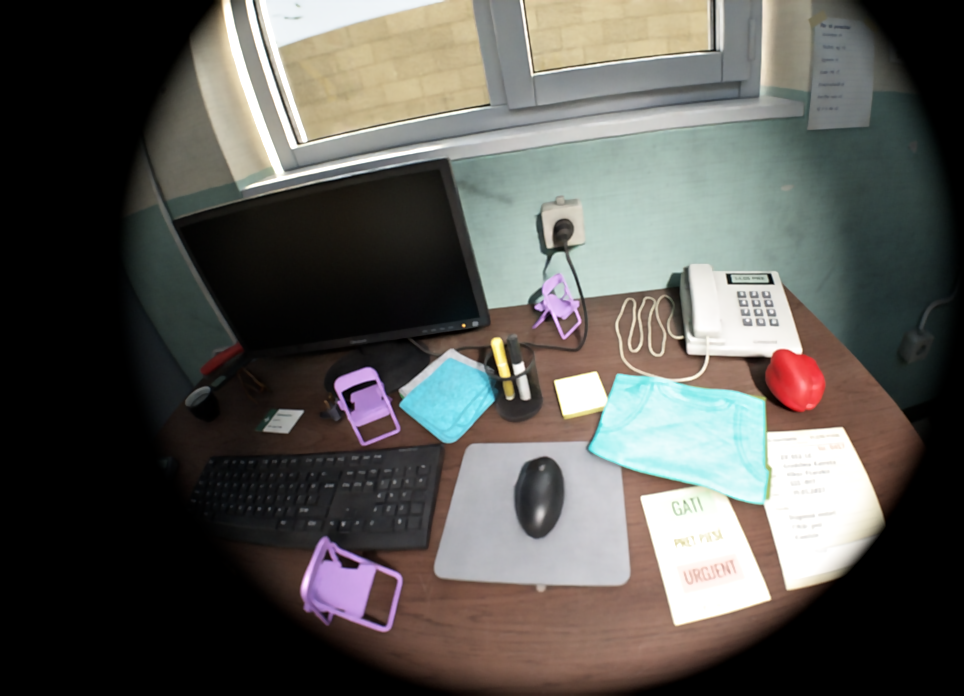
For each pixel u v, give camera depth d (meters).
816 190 0.735
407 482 0.493
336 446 0.588
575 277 0.646
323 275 0.625
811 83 0.630
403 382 0.695
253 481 0.514
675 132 0.689
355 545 0.430
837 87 0.629
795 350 0.592
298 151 0.831
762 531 0.386
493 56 0.737
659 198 0.754
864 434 0.456
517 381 0.592
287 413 0.666
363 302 0.655
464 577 0.392
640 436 0.520
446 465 0.535
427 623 0.353
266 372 0.790
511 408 0.574
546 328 0.788
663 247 0.808
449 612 0.363
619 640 0.320
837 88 0.630
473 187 0.748
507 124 0.804
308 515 0.462
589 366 0.671
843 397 0.517
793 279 0.843
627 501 0.450
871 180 0.718
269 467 0.537
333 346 0.701
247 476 0.520
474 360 0.733
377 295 0.650
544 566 0.394
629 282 0.853
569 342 0.737
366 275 0.630
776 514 0.397
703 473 0.450
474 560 0.408
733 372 0.605
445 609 0.366
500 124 0.804
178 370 1.018
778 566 0.348
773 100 0.695
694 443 0.495
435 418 0.590
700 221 0.777
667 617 0.331
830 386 0.540
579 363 0.682
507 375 0.601
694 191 0.745
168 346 0.989
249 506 0.475
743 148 0.699
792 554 0.353
